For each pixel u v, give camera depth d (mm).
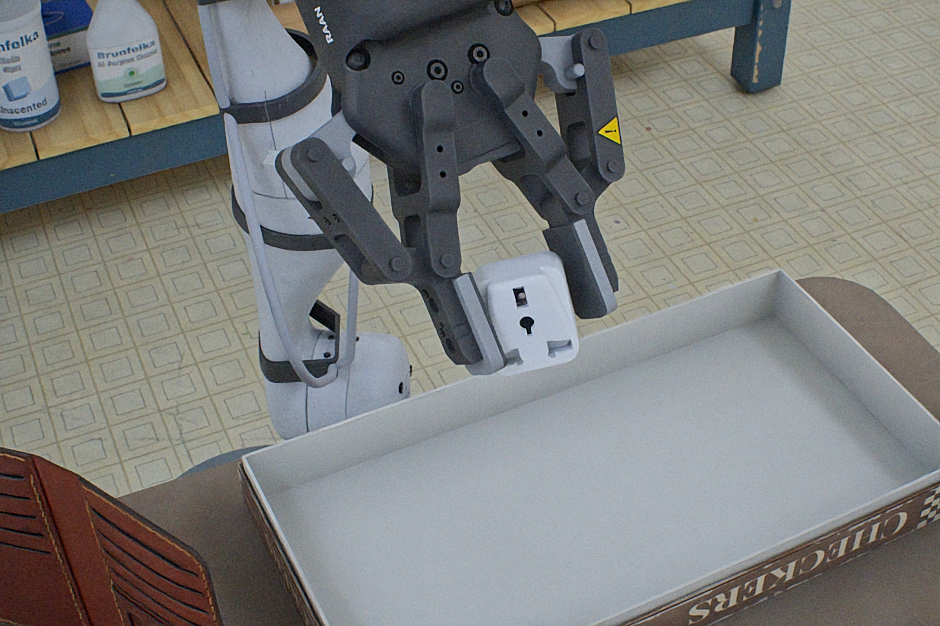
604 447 840
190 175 2316
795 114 2441
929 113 2444
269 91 835
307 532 791
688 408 864
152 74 2026
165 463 1815
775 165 2321
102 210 2245
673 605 712
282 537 738
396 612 747
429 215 484
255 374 1944
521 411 864
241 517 806
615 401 870
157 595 633
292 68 847
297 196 486
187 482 827
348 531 791
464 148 493
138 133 1999
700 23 2341
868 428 849
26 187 1982
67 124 1992
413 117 485
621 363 888
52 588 701
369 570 769
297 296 952
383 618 744
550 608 748
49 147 1949
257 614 752
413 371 1946
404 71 484
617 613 698
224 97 827
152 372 1949
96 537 646
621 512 800
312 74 850
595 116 518
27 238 2190
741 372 888
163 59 2128
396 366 1033
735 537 784
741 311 914
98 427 1866
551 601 752
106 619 709
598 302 518
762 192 2262
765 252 2142
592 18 2225
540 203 528
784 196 2253
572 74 517
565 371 867
